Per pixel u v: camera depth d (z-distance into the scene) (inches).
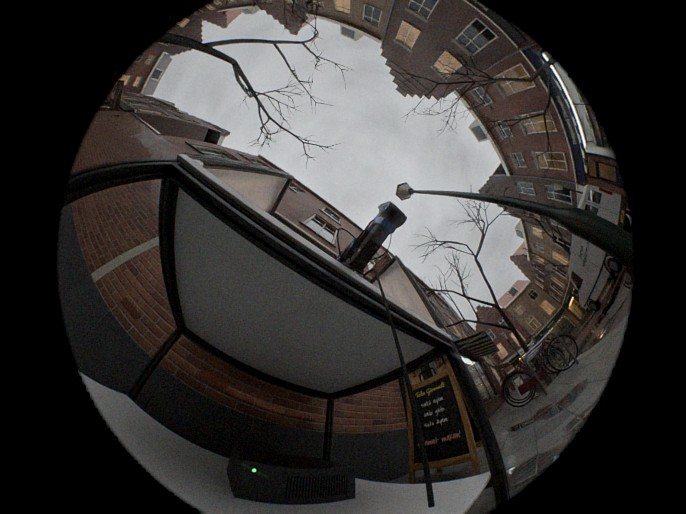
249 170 19.98
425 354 21.21
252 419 20.13
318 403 33.39
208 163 11.73
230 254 12.73
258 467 5.00
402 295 39.19
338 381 27.24
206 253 12.69
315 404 32.66
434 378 36.39
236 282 14.39
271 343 20.04
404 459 24.61
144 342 13.34
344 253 24.11
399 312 15.48
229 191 10.09
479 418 8.25
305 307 15.74
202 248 12.40
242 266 13.37
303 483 5.18
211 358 24.85
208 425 12.68
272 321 17.25
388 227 17.66
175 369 16.21
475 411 9.26
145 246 24.54
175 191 8.88
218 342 22.30
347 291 12.55
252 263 13.18
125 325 10.64
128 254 18.00
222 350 24.06
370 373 24.78
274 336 18.96
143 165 4.06
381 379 25.11
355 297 12.86
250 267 13.40
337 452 22.23
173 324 22.36
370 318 16.47
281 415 25.13
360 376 25.55
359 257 18.36
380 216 19.21
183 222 10.91
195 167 8.57
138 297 17.01
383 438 30.92
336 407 35.04
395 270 49.88
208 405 16.18
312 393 30.27
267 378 26.85
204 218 10.88
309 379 27.25
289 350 20.73
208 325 19.53
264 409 23.99
